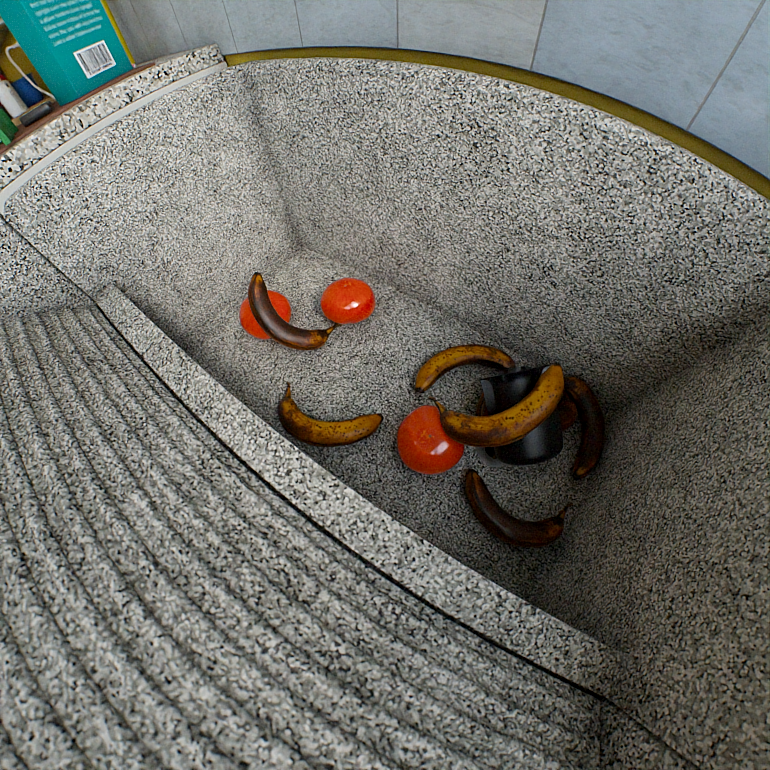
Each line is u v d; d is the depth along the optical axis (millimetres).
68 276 269
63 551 116
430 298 508
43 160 219
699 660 107
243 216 456
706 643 110
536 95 186
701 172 151
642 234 220
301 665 126
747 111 112
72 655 82
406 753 104
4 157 181
